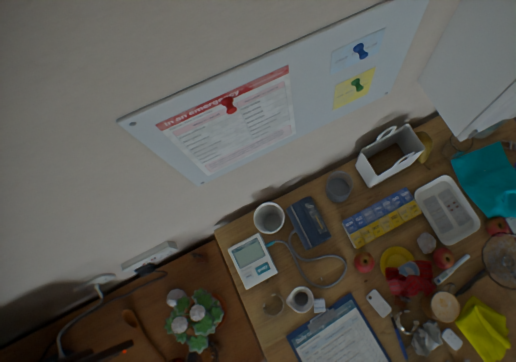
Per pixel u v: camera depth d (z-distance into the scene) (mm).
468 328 1118
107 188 664
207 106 569
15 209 577
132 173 661
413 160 1247
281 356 1115
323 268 1199
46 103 418
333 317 1144
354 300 1164
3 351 1243
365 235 1209
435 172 1307
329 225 1246
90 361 958
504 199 1209
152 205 839
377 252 1216
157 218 931
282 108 704
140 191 743
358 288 1179
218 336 1258
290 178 1221
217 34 455
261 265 1163
